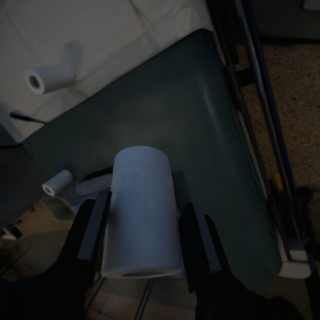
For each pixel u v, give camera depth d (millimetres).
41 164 596
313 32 449
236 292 63
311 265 544
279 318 60
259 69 347
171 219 99
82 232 74
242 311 59
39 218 2836
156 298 2614
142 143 381
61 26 314
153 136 361
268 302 65
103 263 88
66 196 643
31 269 5459
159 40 264
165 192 108
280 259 441
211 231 91
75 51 329
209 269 70
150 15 253
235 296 61
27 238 3761
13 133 556
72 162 519
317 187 928
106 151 438
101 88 348
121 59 303
